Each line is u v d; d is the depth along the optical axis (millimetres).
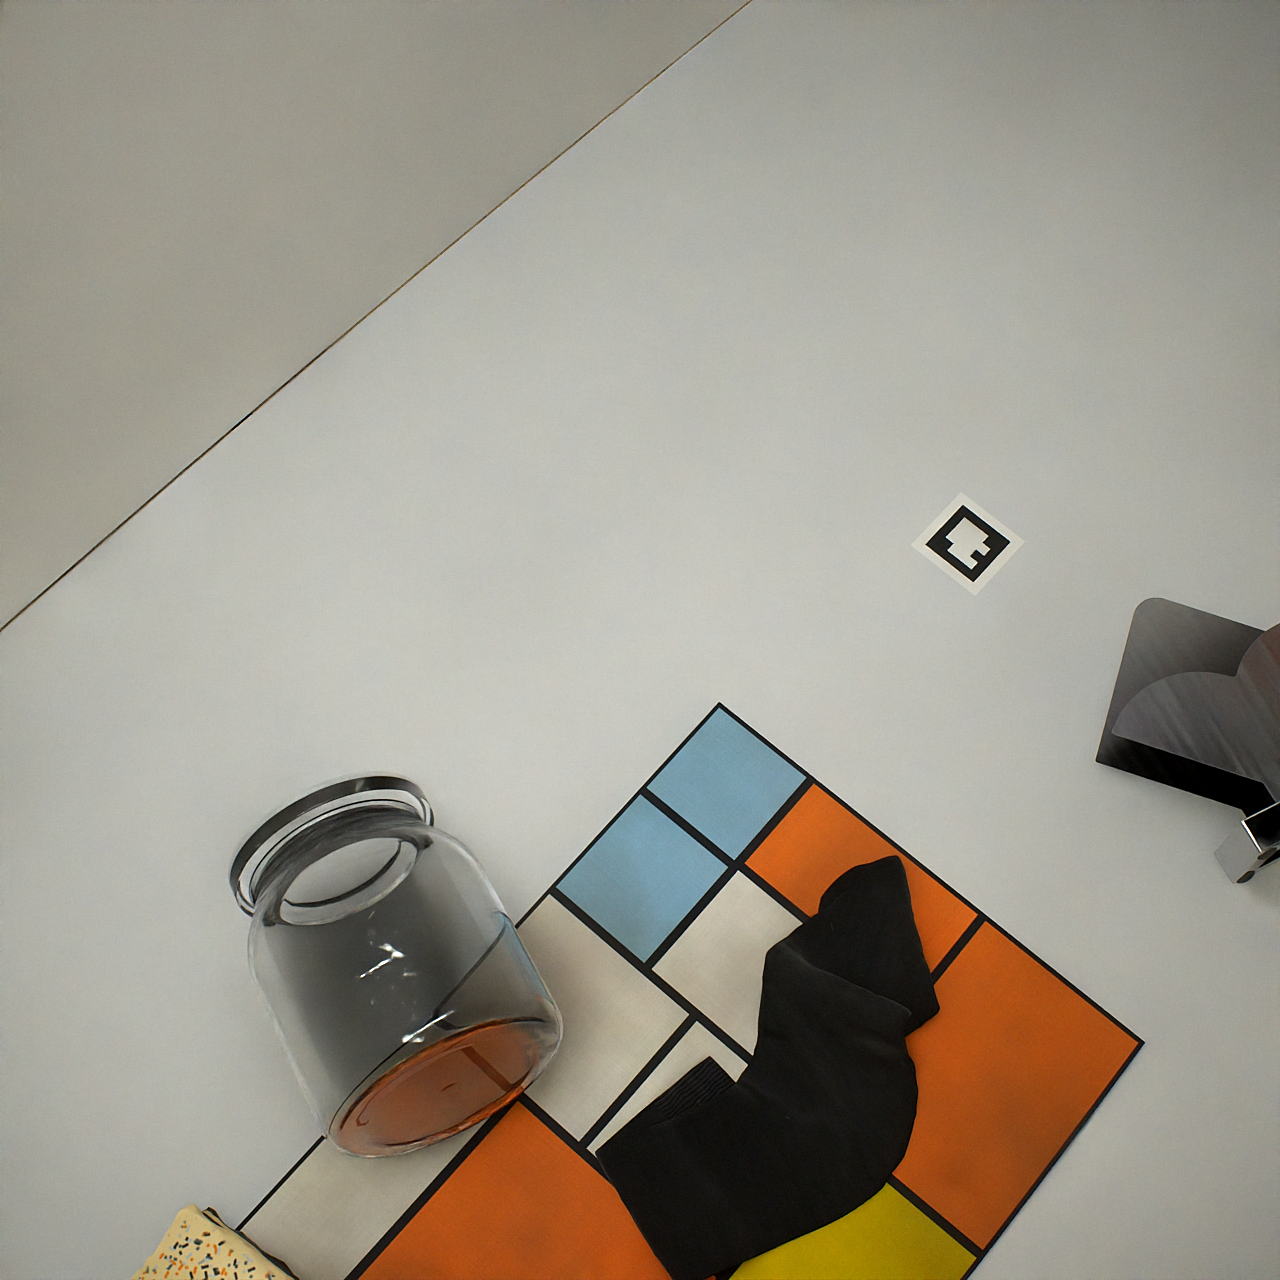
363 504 929
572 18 939
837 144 1030
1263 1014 812
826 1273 762
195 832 853
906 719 876
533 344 971
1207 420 949
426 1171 782
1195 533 919
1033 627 897
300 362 959
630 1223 772
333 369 965
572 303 982
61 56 672
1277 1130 789
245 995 819
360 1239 769
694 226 1005
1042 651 891
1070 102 1044
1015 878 841
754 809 854
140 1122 794
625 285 987
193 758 869
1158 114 1041
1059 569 911
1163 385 958
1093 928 830
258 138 802
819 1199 772
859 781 863
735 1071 801
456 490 932
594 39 971
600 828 853
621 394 957
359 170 882
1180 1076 800
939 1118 791
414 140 902
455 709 880
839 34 1067
